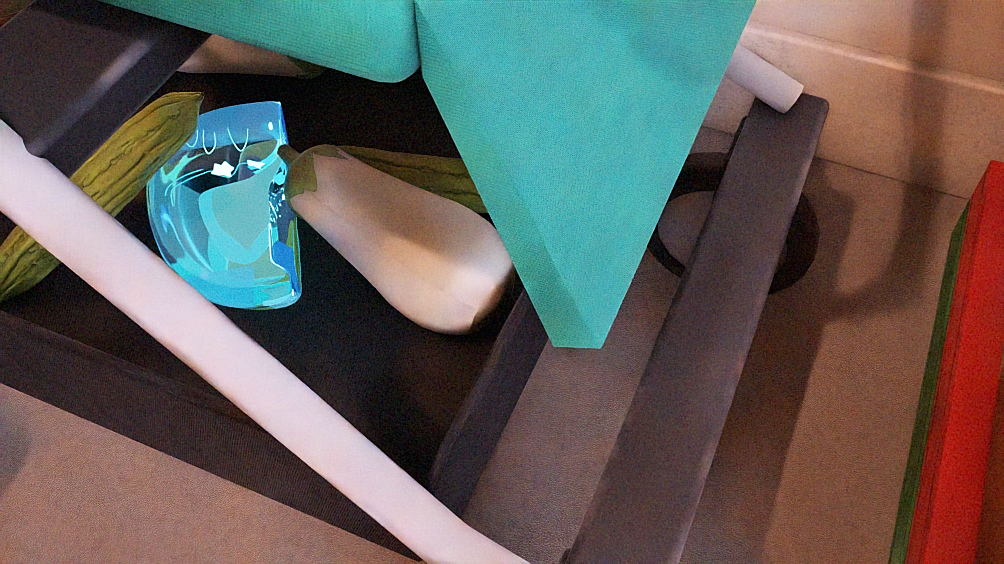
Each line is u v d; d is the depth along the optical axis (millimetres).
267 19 300
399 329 596
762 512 666
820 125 642
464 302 546
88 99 342
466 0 304
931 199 849
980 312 660
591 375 736
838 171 871
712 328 537
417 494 402
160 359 583
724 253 571
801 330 762
